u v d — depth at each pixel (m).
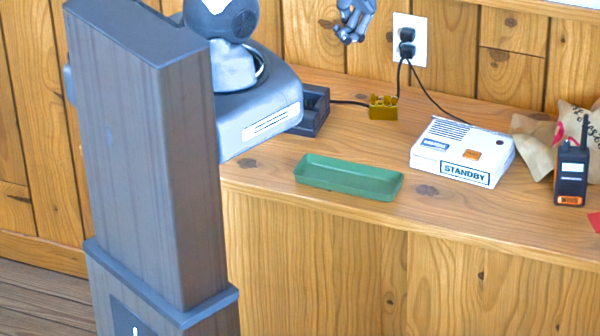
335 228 2.815
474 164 2.757
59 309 3.673
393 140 2.904
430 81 3.034
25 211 3.727
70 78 2.311
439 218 2.705
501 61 2.941
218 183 2.208
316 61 3.115
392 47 3.022
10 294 3.723
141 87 2.079
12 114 3.548
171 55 2.043
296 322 3.000
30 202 3.701
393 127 2.939
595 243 2.635
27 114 3.529
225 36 2.186
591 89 2.899
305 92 2.943
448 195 2.759
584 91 2.908
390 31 3.001
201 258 2.257
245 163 2.857
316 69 3.116
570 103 2.936
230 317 2.343
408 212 2.721
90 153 2.299
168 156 2.112
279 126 2.262
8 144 3.613
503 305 2.795
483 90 2.997
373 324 2.921
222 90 2.224
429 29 2.963
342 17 2.486
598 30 2.819
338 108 2.998
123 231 2.326
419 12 2.949
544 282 2.725
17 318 3.650
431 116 2.876
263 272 2.954
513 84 2.961
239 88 2.228
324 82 3.076
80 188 3.603
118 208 2.304
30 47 3.402
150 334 2.368
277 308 2.998
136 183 2.219
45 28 3.351
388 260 2.840
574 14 2.793
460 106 2.992
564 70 2.898
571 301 2.727
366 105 2.995
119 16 2.131
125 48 2.067
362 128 2.939
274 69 2.285
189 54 2.051
